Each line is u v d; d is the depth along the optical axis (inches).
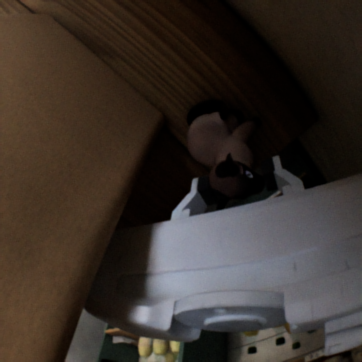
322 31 3.24
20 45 5.08
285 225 4.34
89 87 6.84
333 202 4.06
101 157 5.39
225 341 40.29
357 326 2.51
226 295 3.36
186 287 4.48
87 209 4.14
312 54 4.73
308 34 3.96
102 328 55.78
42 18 7.08
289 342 30.75
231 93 9.42
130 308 4.04
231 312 3.47
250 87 9.19
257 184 6.40
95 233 3.92
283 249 3.99
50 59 5.98
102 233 4.05
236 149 7.34
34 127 4.17
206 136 7.95
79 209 4.01
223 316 3.65
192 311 3.63
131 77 9.42
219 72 9.02
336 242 3.52
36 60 5.38
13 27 5.20
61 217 3.61
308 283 3.25
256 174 6.47
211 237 5.03
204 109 9.51
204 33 8.22
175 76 9.28
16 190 3.14
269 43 7.74
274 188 6.45
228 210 5.39
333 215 3.88
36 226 3.11
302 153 47.19
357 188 3.92
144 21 8.11
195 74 9.16
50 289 2.64
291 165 48.27
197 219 5.62
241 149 7.37
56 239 3.27
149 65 9.11
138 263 5.42
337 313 2.63
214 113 9.14
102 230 4.09
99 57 9.00
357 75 3.24
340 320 2.78
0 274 2.18
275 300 3.23
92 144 5.40
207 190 6.89
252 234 4.59
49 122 4.62
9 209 2.86
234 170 6.29
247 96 9.40
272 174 6.13
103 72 8.34
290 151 47.31
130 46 8.71
